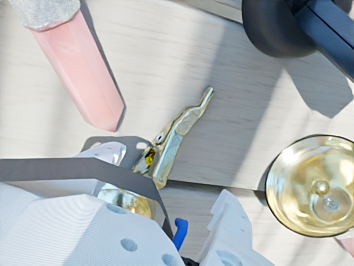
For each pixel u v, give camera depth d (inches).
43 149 6.54
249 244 4.36
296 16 6.21
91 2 5.57
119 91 6.41
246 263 2.90
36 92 6.00
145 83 6.48
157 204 7.95
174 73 6.54
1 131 6.16
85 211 2.56
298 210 7.98
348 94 7.97
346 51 5.95
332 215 8.08
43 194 3.09
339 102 8.01
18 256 2.19
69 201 2.71
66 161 3.10
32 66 5.78
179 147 6.80
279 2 5.77
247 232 4.63
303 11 6.19
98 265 2.14
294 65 7.19
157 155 6.62
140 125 6.86
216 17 6.32
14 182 3.06
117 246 2.36
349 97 8.02
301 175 8.30
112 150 4.90
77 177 2.89
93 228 2.40
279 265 10.39
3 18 5.33
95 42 5.88
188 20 6.14
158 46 6.21
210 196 8.31
